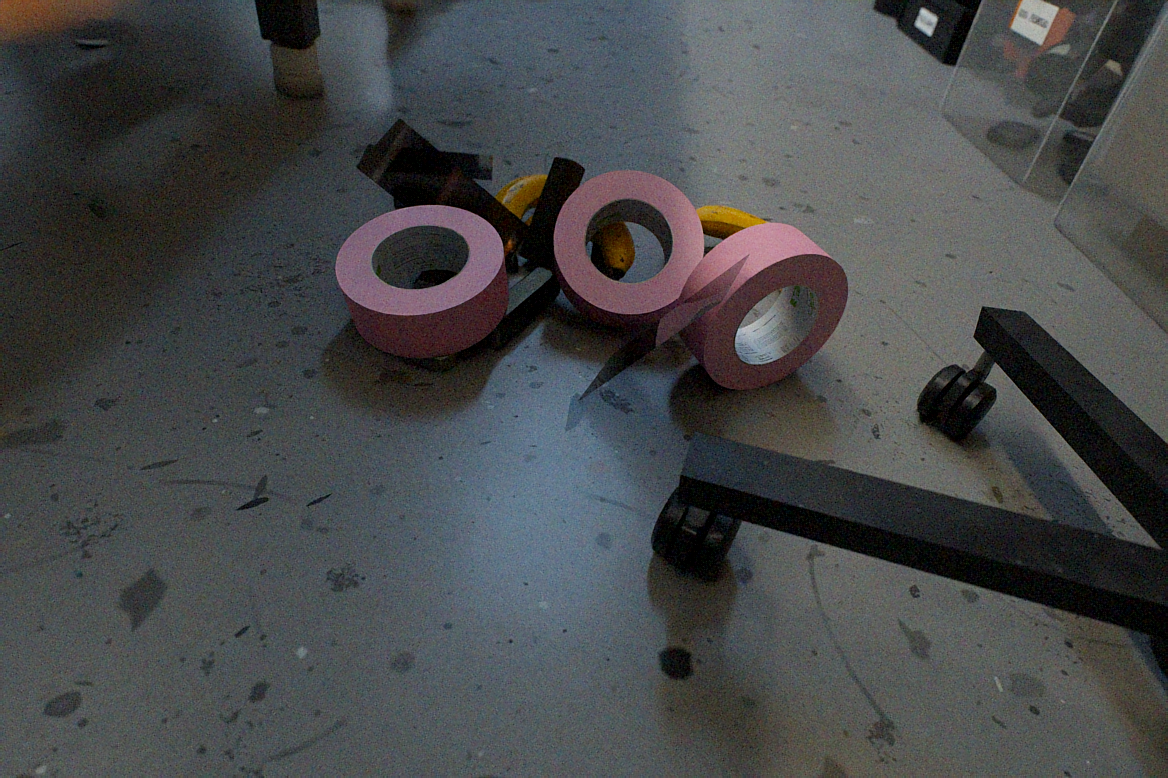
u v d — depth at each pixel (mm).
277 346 538
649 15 1616
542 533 436
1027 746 371
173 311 555
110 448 442
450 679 357
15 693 325
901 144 1129
